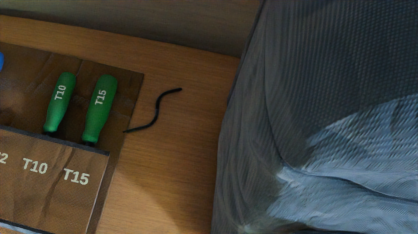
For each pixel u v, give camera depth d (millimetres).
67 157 607
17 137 615
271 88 332
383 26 242
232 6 593
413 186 311
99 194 617
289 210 396
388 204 337
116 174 625
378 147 272
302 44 292
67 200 596
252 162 411
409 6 232
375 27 246
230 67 653
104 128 635
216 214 570
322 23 276
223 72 652
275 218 418
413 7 231
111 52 662
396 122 253
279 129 332
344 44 263
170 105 643
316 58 282
